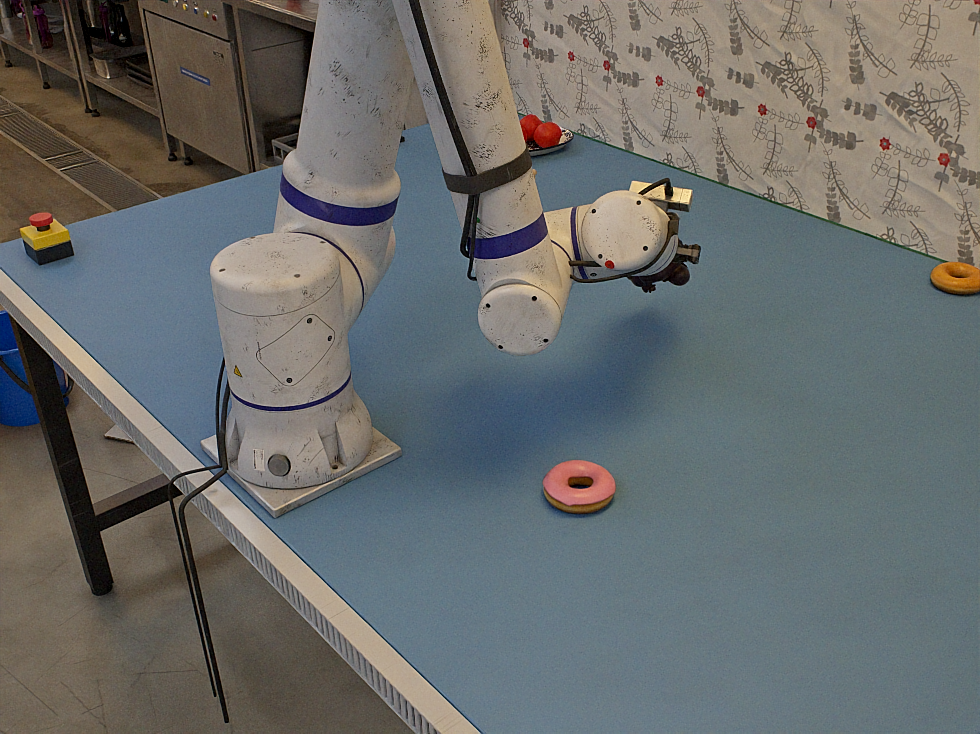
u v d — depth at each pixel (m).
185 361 1.649
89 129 5.357
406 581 1.216
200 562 2.555
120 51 5.418
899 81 1.844
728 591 1.193
